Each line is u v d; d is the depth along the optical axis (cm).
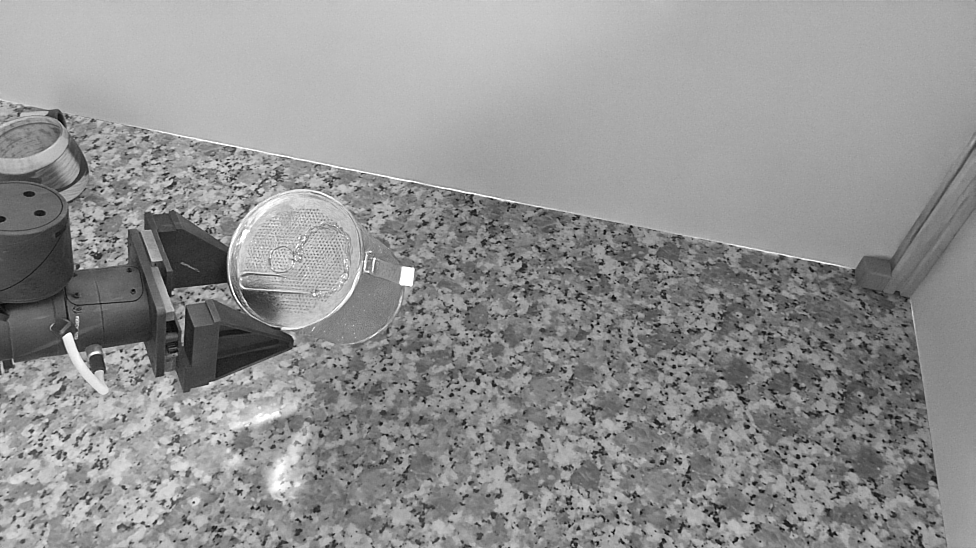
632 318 83.5
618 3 72.2
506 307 84.0
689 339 81.9
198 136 100.7
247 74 90.5
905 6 65.9
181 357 57.4
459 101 85.5
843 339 82.5
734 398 77.2
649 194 88.7
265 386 76.4
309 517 67.7
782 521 68.8
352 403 75.4
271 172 97.4
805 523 68.7
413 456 71.8
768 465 72.4
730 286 87.0
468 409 75.4
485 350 80.1
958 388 71.5
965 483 66.9
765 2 68.7
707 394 77.4
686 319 83.7
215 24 86.1
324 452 71.8
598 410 75.7
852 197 81.9
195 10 85.4
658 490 70.3
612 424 74.7
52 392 75.2
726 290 86.6
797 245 88.8
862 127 75.5
